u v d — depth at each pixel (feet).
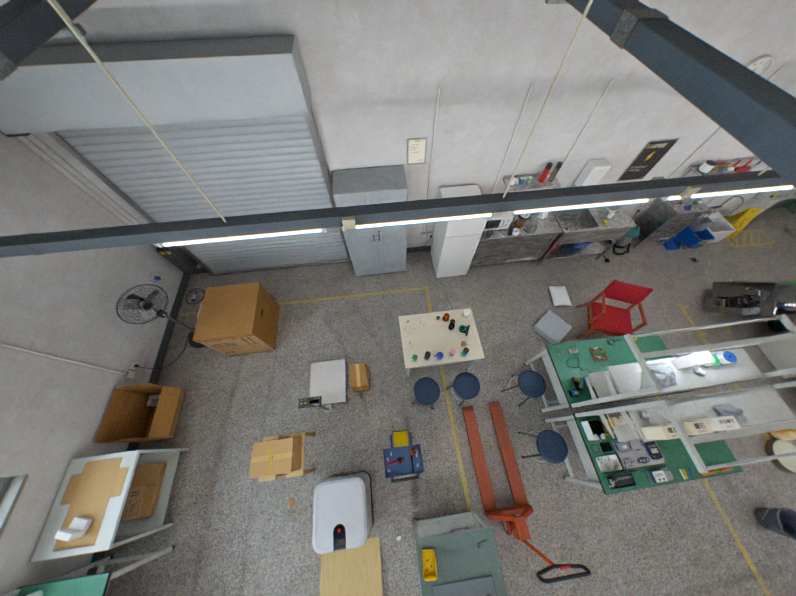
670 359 8.116
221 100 7.334
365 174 10.671
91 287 10.151
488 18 7.424
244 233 6.217
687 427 6.689
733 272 15.652
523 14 7.444
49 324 8.772
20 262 8.237
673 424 6.149
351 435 11.451
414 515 10.160
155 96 7.070
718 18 8.092
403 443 9.720
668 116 10.672
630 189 6.643
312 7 6.810
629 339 7.039
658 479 8.479
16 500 7.561
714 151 12.509
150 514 9.623
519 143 10.868
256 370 12.757
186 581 9.256
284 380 12.541
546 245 14.342
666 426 6.630
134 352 11.557
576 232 13.260
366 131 9.675
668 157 12.470
